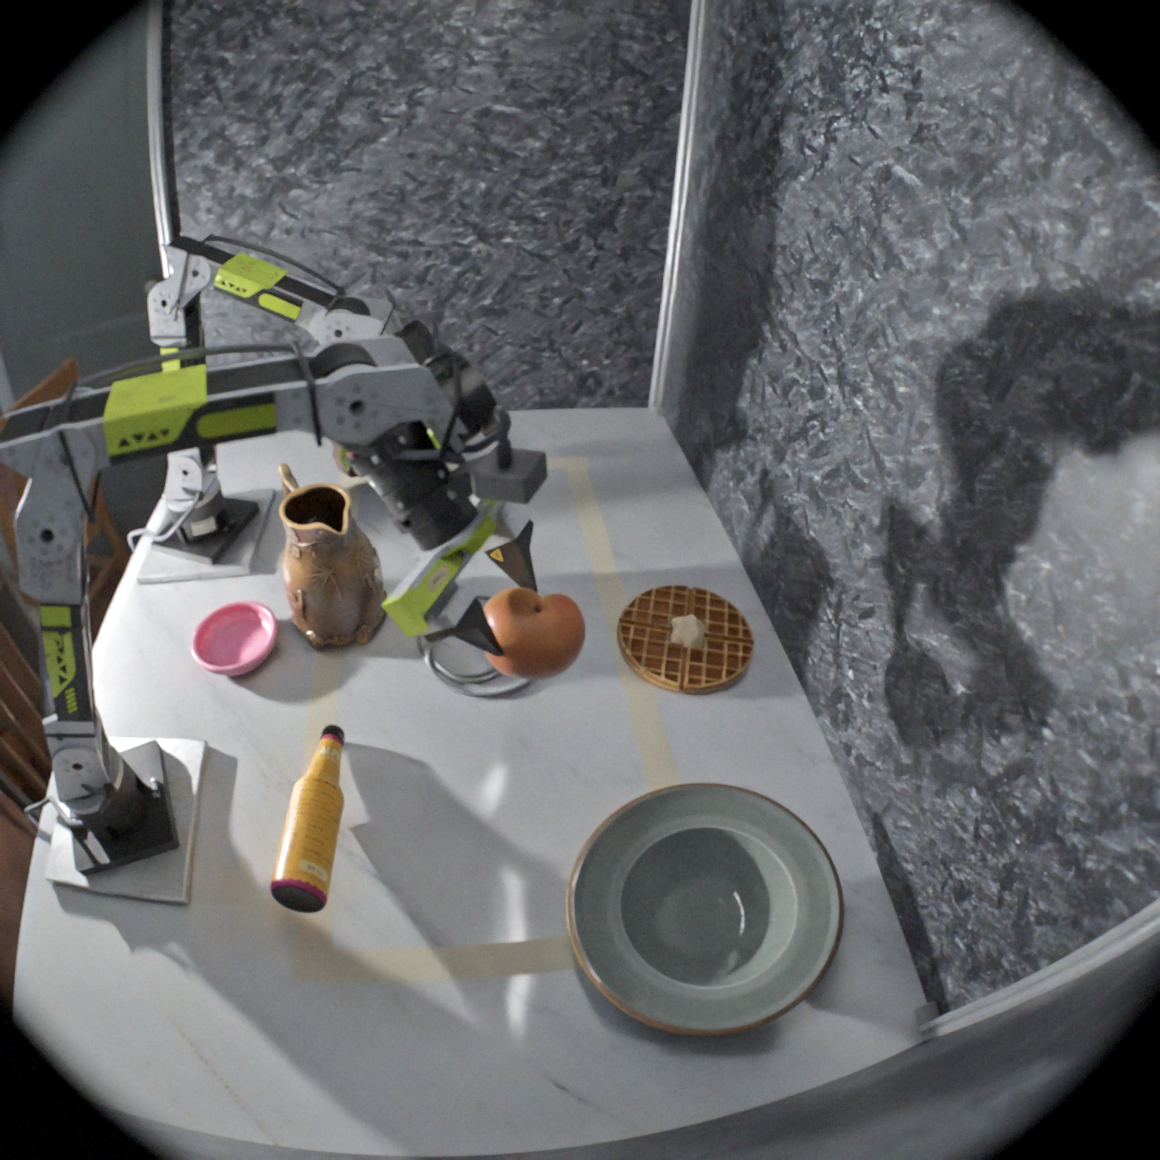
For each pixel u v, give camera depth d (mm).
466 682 749
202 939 477
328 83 748
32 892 455
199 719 674
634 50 792
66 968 402
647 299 1127
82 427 310
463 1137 373
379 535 945
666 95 856
